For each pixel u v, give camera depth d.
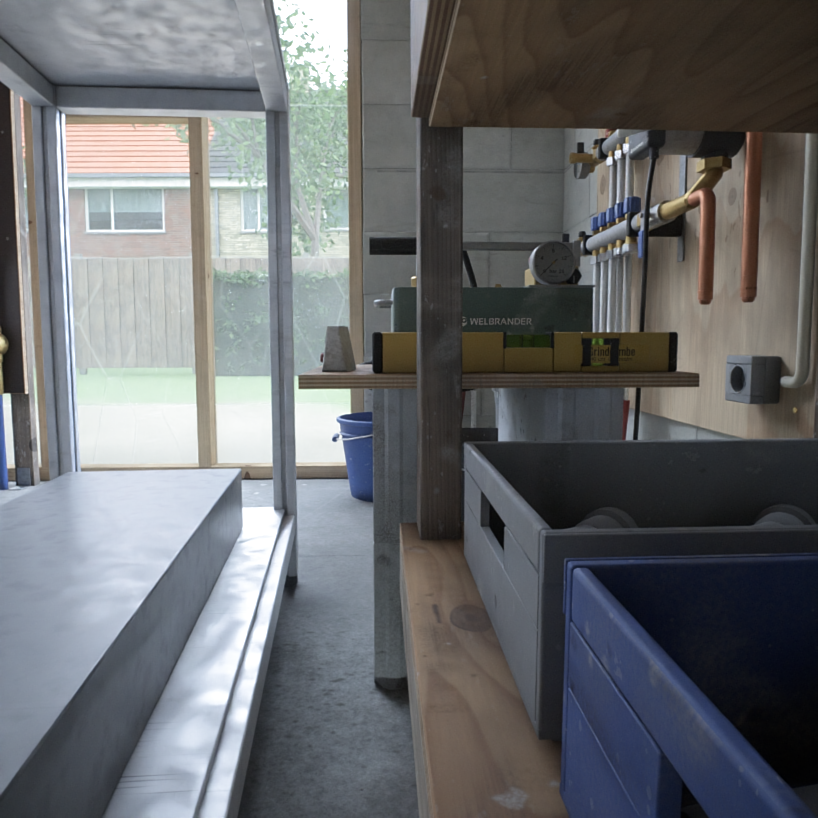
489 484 0.483
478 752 0.339
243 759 0.513
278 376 1.168
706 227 0.961
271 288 1.152
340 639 0.993
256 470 2.162
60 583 0.552
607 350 0.838
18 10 0.840
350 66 2.049
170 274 10.233
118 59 0.994
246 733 0.532
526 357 0.832
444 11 0.434
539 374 0.802
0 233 1.969
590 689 0.252
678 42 0.459
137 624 0.496
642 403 1.431
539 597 0.333
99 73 1.045
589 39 0.456
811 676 0.286
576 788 0.269
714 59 0.487
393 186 2.069
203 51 0.970
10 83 0.986
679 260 1.238
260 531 1.053
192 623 0.684
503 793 0.307
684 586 0.280
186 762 0.470
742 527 0.332
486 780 0.317
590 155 1.546
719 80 0.526
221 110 1.118
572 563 0.281
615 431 0.828
